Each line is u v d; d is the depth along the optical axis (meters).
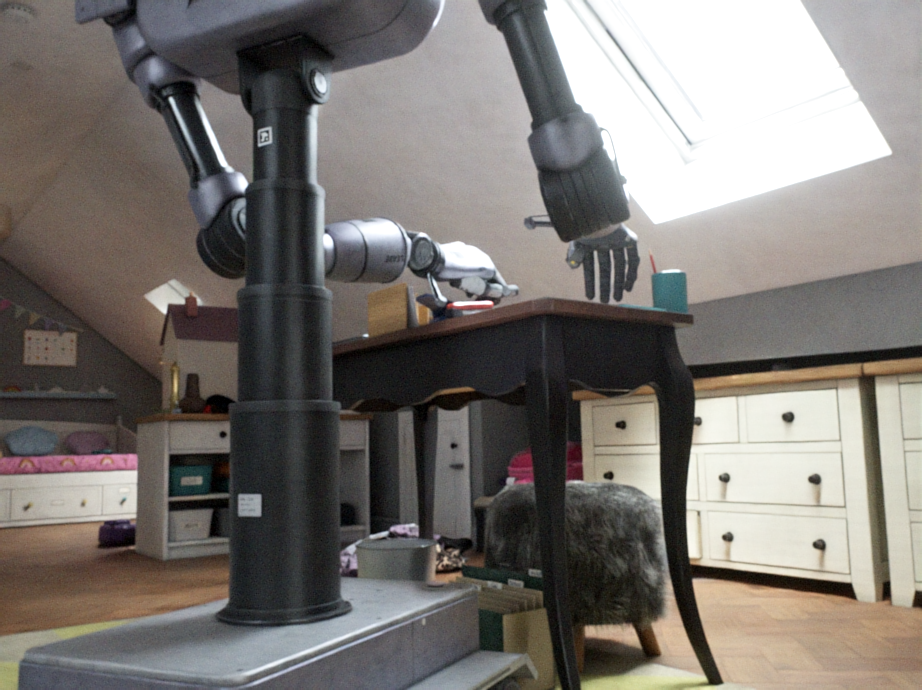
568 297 3.747
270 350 1.283
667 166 3.175
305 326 1.302
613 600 1.974
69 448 7.533
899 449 2.675
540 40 1.238
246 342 1.303
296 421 1.266
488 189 3.421
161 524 4.302
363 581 1.597
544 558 1.691
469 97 3.057
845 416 2.825
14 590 3.433
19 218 6.444
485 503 4.243
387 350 2.239
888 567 2.793
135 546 4.653
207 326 5.131
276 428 1.258
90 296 7.175
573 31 2.945
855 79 2.279
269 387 1.277
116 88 4.203
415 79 3.121
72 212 5.850
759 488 3.073
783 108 2.919
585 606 1.963
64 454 7.623
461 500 4.522
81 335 7.860
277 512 1.244
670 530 1.914
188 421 4.407
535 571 1.893
